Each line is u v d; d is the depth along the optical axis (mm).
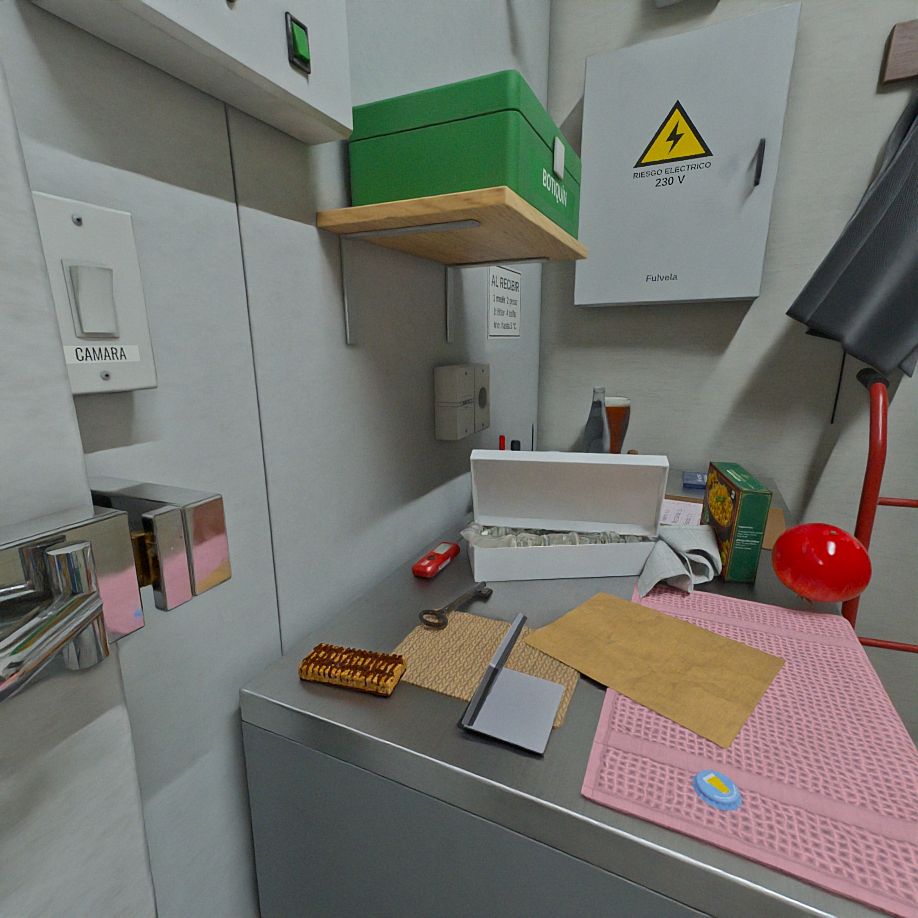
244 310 487
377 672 486
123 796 332
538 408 1424
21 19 324
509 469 724
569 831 366
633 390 1309
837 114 1044
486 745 422
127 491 335
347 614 623
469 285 940
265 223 501
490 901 412
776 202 1110
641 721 444
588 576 711
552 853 377
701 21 1103
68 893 308
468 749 418
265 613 546
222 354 468
